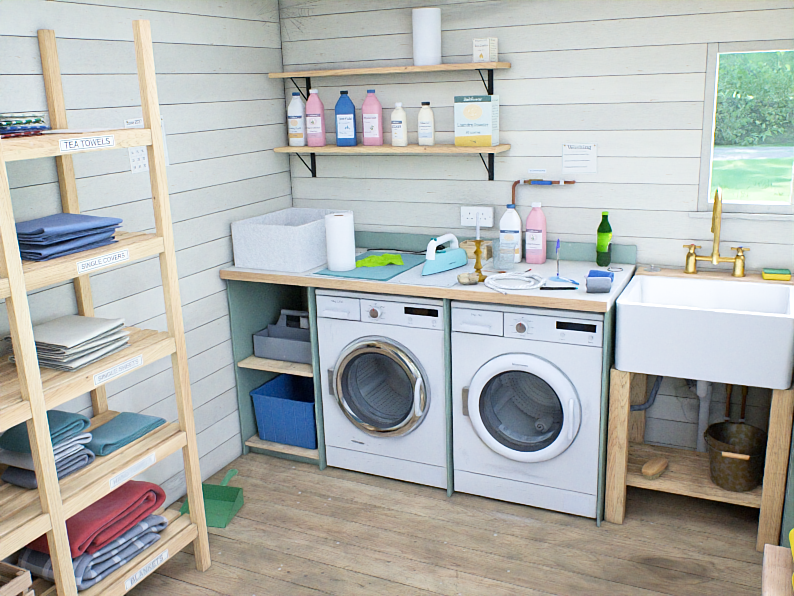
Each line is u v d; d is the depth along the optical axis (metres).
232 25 3.381
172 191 3.127
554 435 2.982
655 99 3.066
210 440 3.481
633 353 2.795
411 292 3.046
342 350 3.341
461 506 3.180
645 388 3.311
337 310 3.290
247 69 3.503
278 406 3.589
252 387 3.712
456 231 3.579
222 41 3.329
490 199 3.469
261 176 3.669
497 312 2.979
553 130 3.283
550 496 3.086
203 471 3.454
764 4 2.822
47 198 2.583
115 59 2.799
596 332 2.828
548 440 3.000
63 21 2.581
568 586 2.647
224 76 3.361
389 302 3.174
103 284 2.837
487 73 3.330
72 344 2.267
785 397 2.623
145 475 3.119
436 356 3.146
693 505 3.119
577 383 2.914
